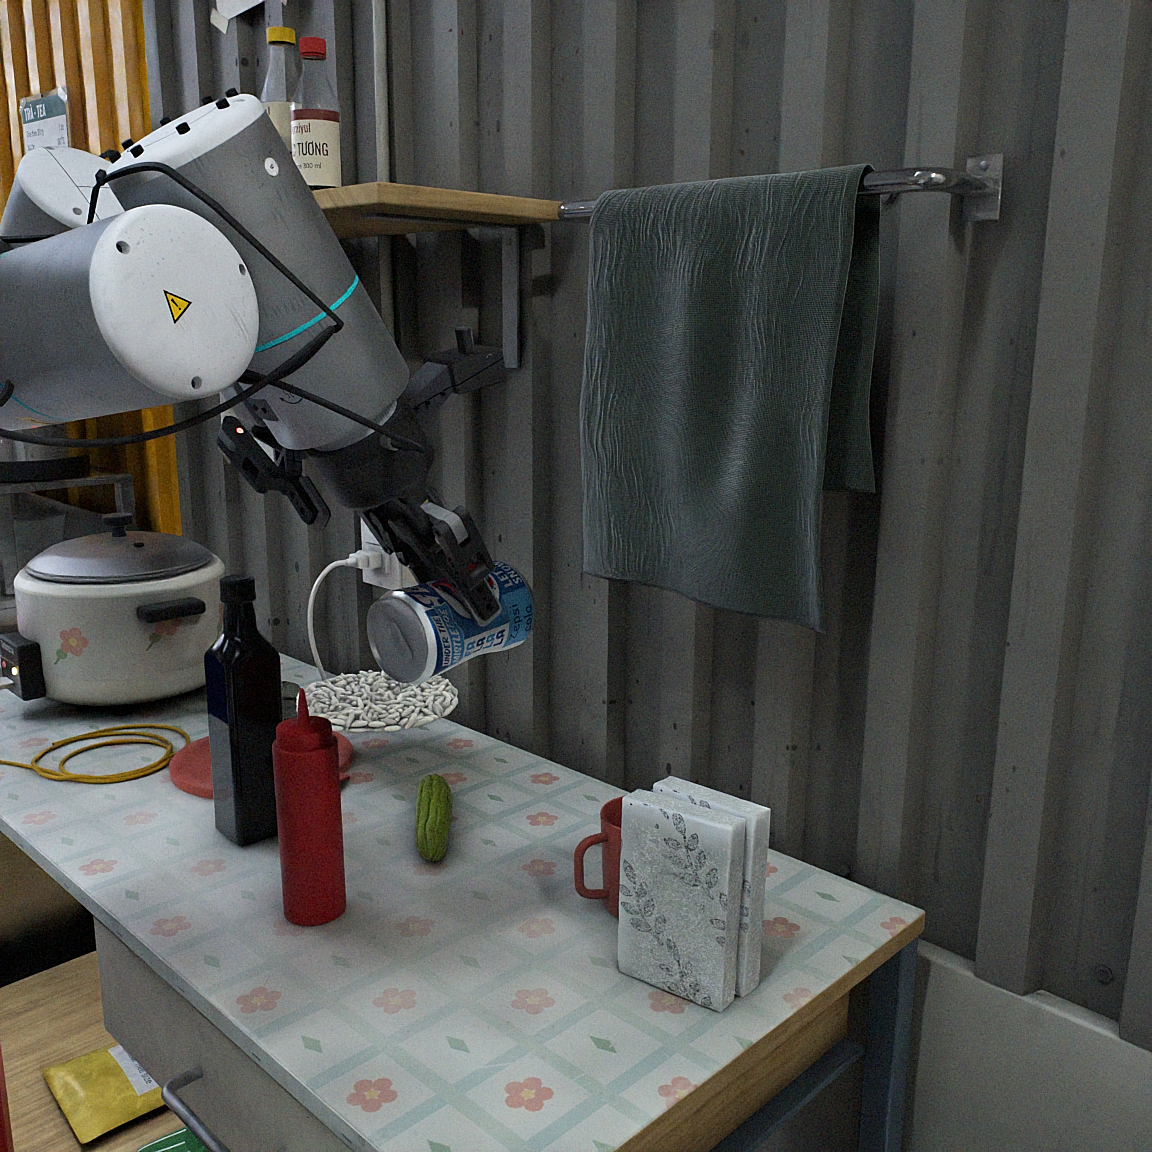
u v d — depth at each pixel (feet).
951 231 2.973
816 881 3.408
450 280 4.437
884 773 3.370
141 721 4.723
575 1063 2.567
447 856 3.552
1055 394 2.837
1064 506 2.865
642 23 3.661
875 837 3.429
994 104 2.902
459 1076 2.520
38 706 4.897
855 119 3.183
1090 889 3.048
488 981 2.883
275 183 2.019
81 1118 5.069
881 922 3.178
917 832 3.392
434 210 3.570
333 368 2.169
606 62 3.702
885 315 3.212
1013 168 2.893
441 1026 2.698
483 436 4.553
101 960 3.366
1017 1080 3.215
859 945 3.060
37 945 6.574
